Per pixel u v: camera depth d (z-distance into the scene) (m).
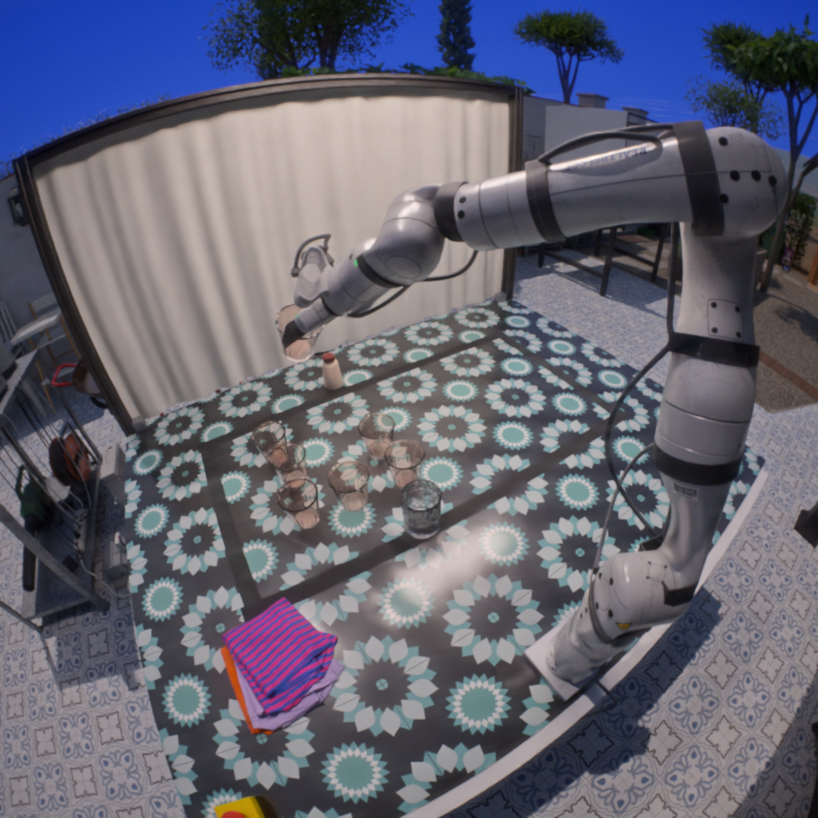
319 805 0.379
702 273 0.270
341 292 0.478
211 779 0.391
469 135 1.168
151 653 0.559
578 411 1.058
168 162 0.762
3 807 0.437
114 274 0.853
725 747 0.721
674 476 0.291
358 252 0.427
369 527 0.805
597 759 0.837
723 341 0.245
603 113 2.492
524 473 0.898
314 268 0.485
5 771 0.552
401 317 1.466
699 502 0.283
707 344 0.255
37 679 0.926
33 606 1.084
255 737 0.464
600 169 0.243
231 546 0.768
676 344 0.280
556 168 0.272
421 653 0.592
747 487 0.780
